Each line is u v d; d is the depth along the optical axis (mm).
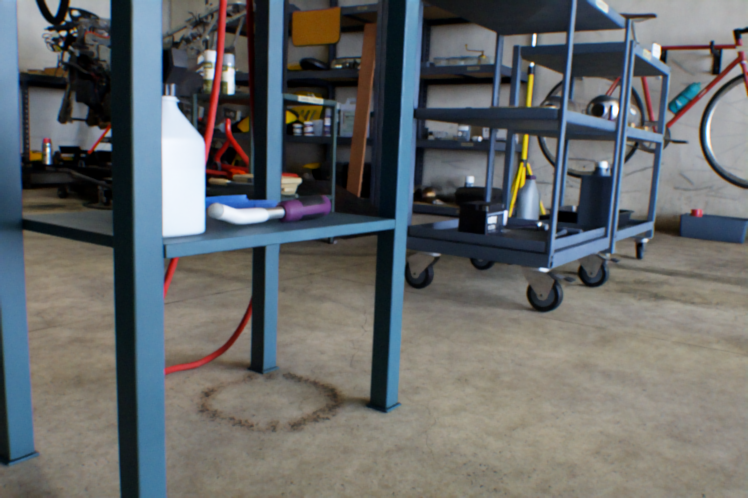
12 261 786
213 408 1026
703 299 2045
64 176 5816
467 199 4336
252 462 858
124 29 585
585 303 1906
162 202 633
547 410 1083
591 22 1986
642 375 1285
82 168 4152
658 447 960
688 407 1125
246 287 1900
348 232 893
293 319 1573
